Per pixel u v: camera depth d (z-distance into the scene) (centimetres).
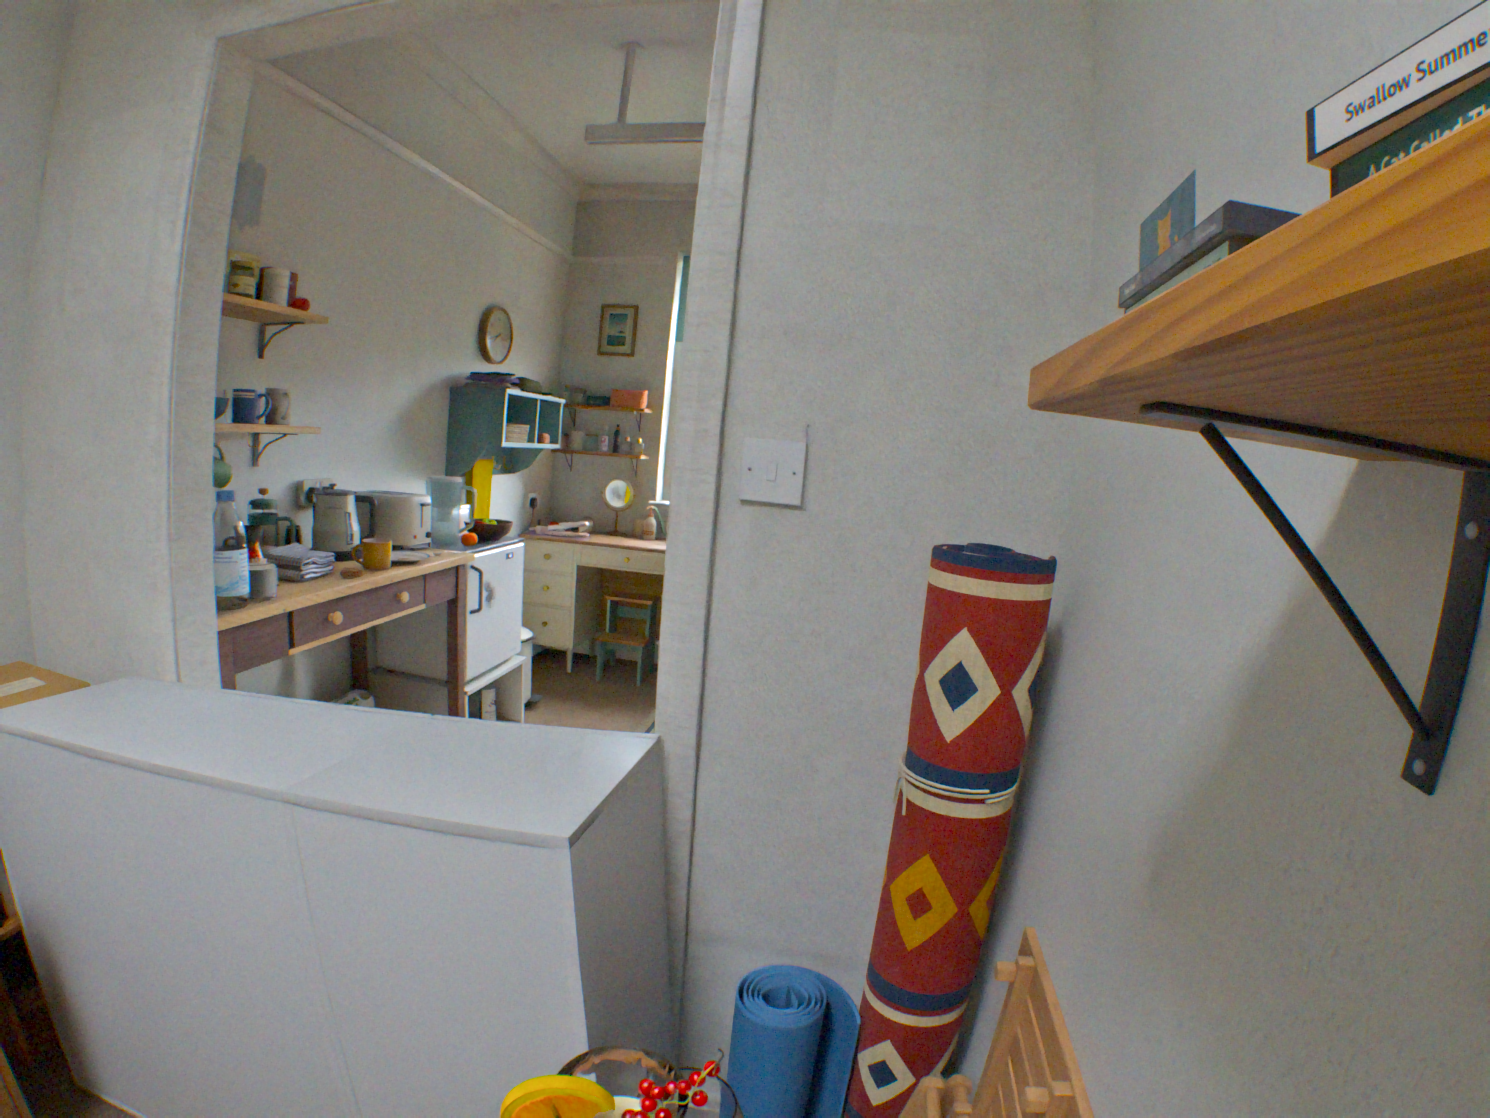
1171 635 57.8
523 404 335.4
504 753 94.3
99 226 109.5
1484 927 20.6
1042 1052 66.6
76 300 112.4
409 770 85.7
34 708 93.3
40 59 100.6
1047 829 85.0
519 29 221.0
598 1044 75.9
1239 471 25.7
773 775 105.5
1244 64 45.0
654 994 99.7
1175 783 52.8
